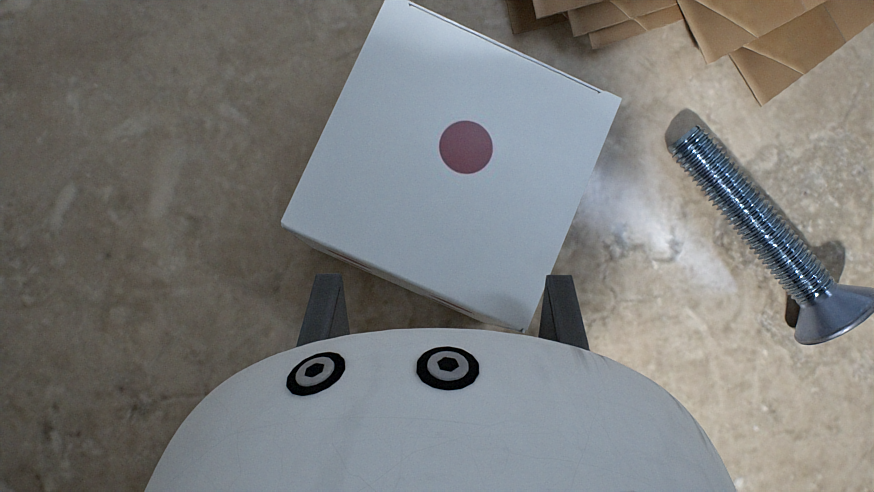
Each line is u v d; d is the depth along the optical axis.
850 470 0.173
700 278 0.173
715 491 0.063
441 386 0.062
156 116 0.163
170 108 0.163
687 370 0.170
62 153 0.159
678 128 0.176
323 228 0.114
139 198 0.160
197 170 0.162
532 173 0.118
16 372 0.154
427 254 0.115
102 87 0.162
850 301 0.156
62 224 0.158
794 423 0.172
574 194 0.119
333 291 0.098
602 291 0.170
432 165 0.117
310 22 0.169
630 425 0.063
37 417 0.154
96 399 0.155
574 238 0.171
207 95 0.164
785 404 0.172
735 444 0.170
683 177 0.175
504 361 0.067
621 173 0.173
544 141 0.119
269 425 0.062
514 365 0.066
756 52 0.177
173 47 0.164
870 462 0.173
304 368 0.068
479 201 0.117
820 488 0.171
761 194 0.177
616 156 0.174
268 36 0.167
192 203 0.162
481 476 0.055
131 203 0.160
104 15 0.163
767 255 0.163
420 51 0.118
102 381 0.156
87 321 0.157
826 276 0.160
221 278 0.161
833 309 0.157
